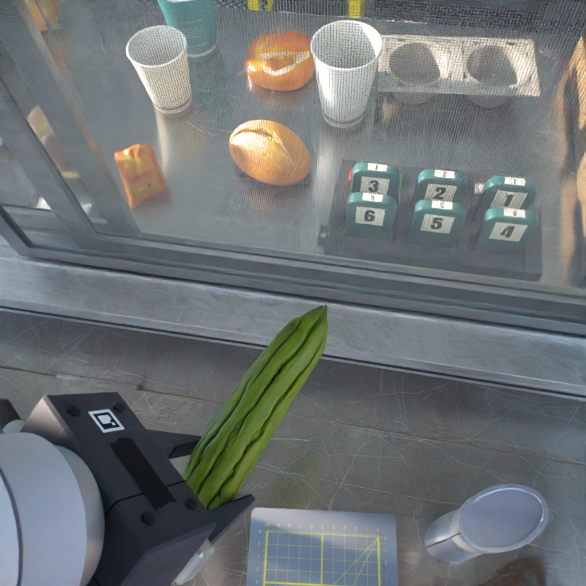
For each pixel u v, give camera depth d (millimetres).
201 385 614
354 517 518
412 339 533
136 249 540
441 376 547
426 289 532
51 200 514
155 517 229
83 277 582
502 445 571
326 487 533
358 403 597
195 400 578
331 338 537
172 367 625
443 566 499
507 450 569
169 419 570
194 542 246
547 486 526
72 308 566
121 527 223
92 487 227
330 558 504
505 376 518
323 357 561
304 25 889
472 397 595
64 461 218
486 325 531
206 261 562
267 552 508
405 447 547
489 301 531
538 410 586
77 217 507
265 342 554
